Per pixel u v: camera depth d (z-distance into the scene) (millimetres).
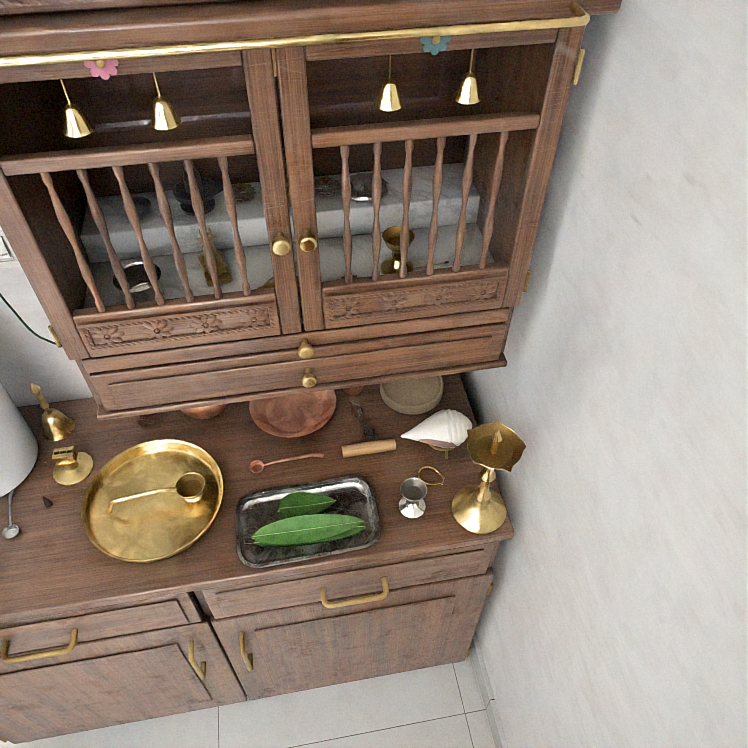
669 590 700
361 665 1486
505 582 1322
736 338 543
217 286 807
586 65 730
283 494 1155
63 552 1086
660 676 743
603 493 827
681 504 656
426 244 994
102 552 1087
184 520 1125
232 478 1183
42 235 782
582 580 930
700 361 595
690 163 573
